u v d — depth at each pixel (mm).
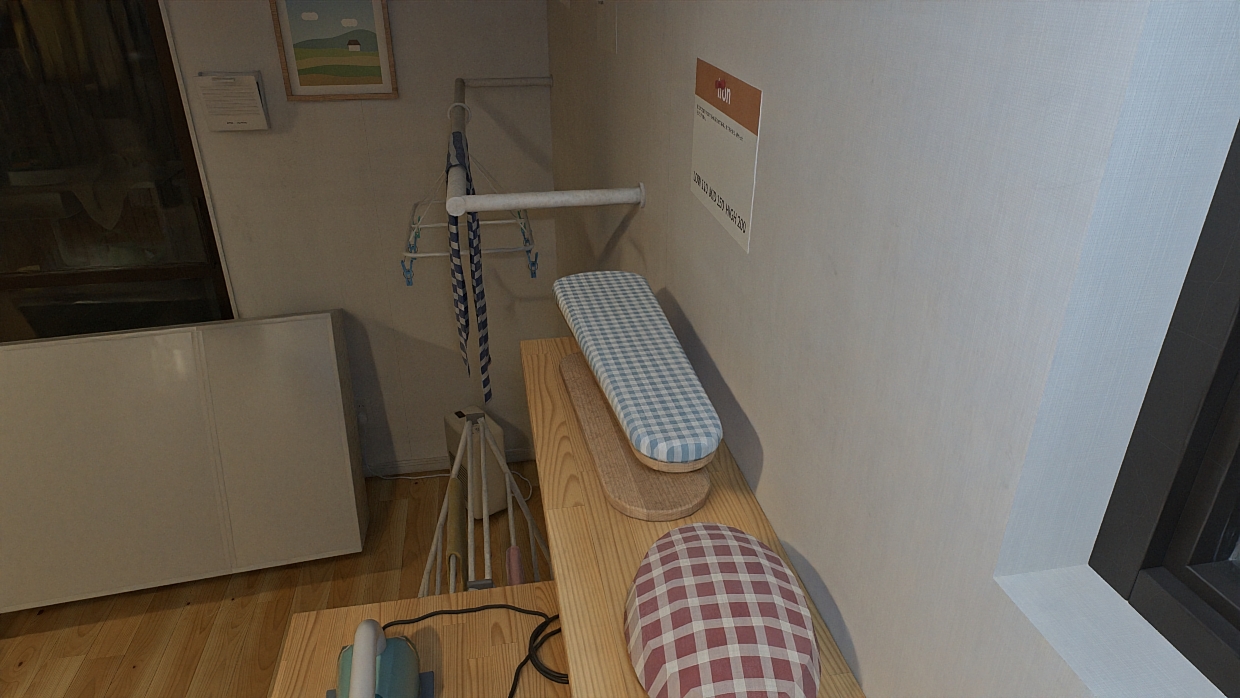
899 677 510
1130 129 303
